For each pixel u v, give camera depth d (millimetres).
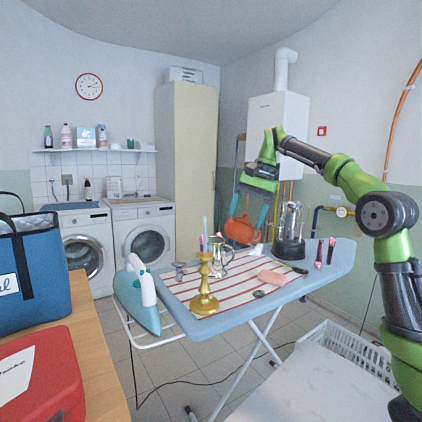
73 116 2236
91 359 501
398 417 353
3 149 1991
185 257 2649
